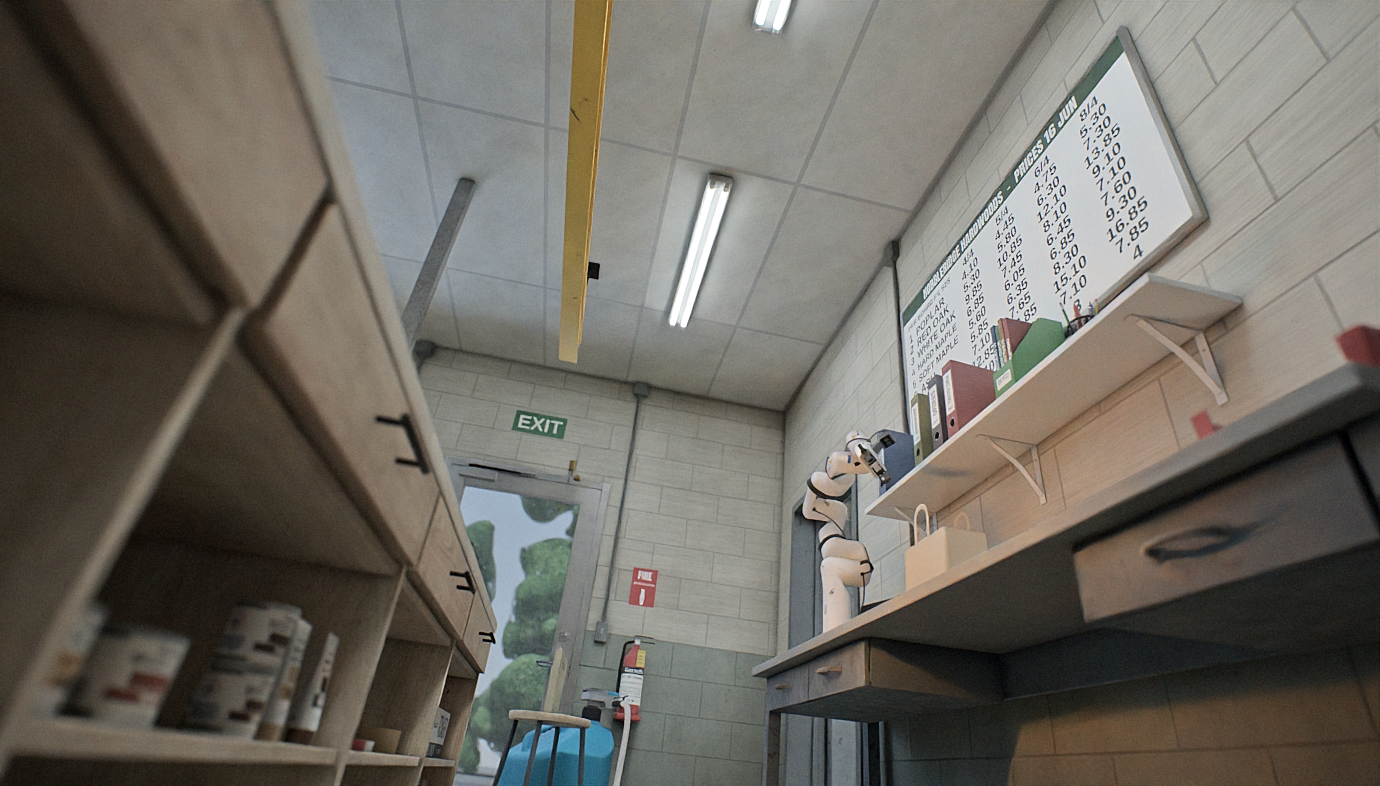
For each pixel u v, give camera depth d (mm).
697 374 4796
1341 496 717
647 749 3793
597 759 2949
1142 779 1446
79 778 893
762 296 3986
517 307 4310
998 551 1229
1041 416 1903
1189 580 884
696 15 2567
